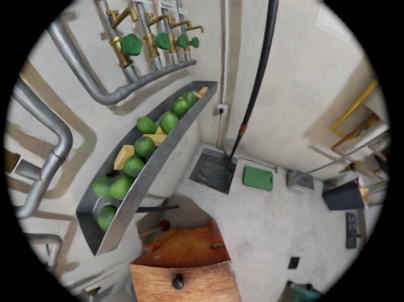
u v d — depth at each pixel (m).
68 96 0.095
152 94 0.368
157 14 0.149
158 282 0.126
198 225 0.725
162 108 0.397
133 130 0.296
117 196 0.141
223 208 0.795
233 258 0.488
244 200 0.807
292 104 0.407
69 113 0.112
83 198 0.149
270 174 0.885
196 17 0.230
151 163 0.210
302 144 0.560
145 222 0.573
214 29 0.272
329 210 0.417
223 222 0.715
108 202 0.197
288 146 0.670
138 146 0.225
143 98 0.334
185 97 0.366
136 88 0.211
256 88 0.360
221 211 0.781
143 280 0.123
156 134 0.307
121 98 0.184
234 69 0.437
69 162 0.133
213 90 0.459
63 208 0.100
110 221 0.125
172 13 0.185
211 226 0.533
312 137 0.455
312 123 0.391
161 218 0.783
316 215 0.470
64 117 0.102
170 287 0.117
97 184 0.143
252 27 0.199
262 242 0.523
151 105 0.389
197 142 1.198
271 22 0.106
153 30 0.192
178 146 0.771
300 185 0.615
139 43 0.117
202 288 0.115
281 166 0.934
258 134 0.768
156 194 0.649
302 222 0.500
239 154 1.126
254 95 0.395
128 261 0.379
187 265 0.182
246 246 0.537
